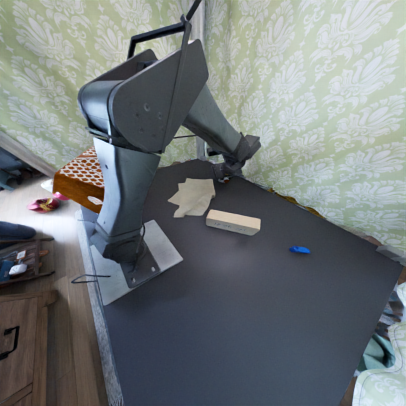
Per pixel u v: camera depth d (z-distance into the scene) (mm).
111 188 167
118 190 155
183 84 116
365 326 238
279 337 230
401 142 239
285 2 245
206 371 204
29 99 318
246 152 329
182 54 100
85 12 278
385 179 280
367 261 323
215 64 404
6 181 1698
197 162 726
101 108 101
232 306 262
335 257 331
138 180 157
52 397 577
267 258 331
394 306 683
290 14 251
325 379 197
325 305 261
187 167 685
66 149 431
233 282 293
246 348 221
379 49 210
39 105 335
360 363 515
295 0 237
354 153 299
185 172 648
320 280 294
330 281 292
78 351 675
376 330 638
